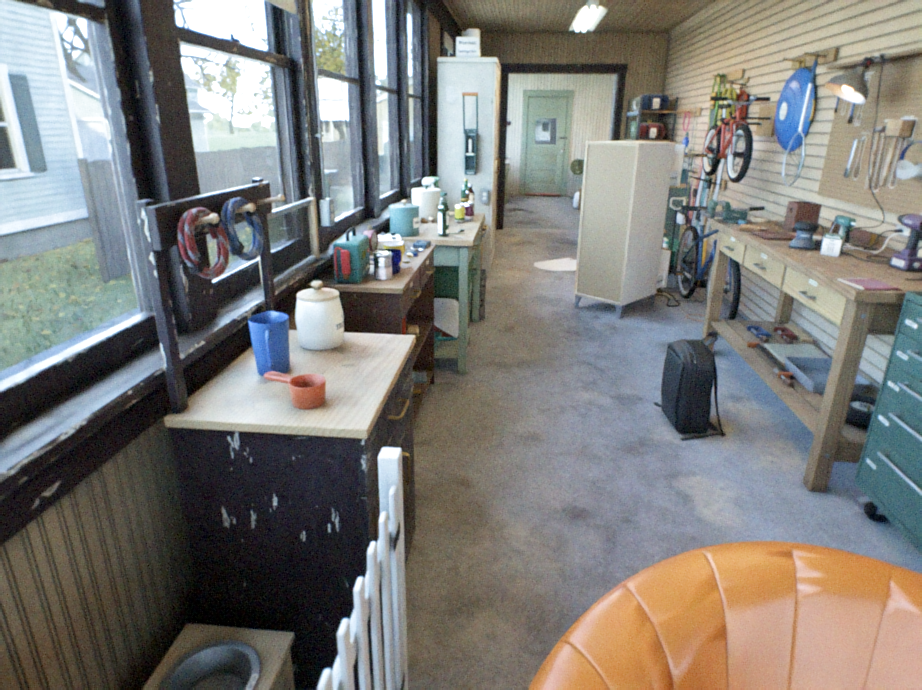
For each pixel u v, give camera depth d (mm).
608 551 2141
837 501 2445
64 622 1166
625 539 2204
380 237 3092
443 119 5434
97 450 1211
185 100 1502
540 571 2040
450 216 4187
